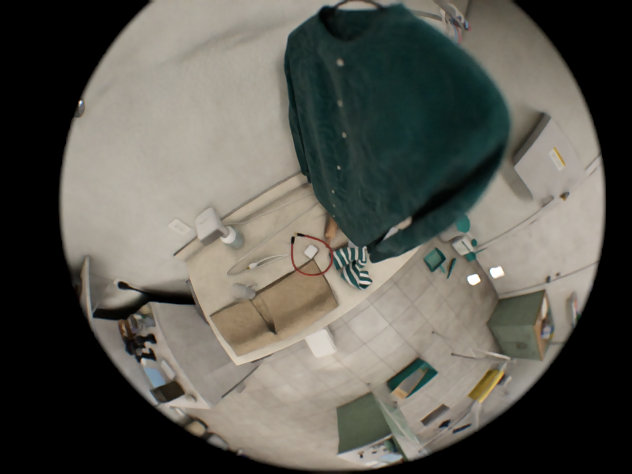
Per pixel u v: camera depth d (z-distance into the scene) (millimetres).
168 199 370
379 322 1220
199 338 550
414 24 65
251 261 639
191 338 482
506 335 593
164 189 337
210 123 335
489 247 1224
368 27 115
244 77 300
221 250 650
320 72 231
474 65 57
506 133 70
